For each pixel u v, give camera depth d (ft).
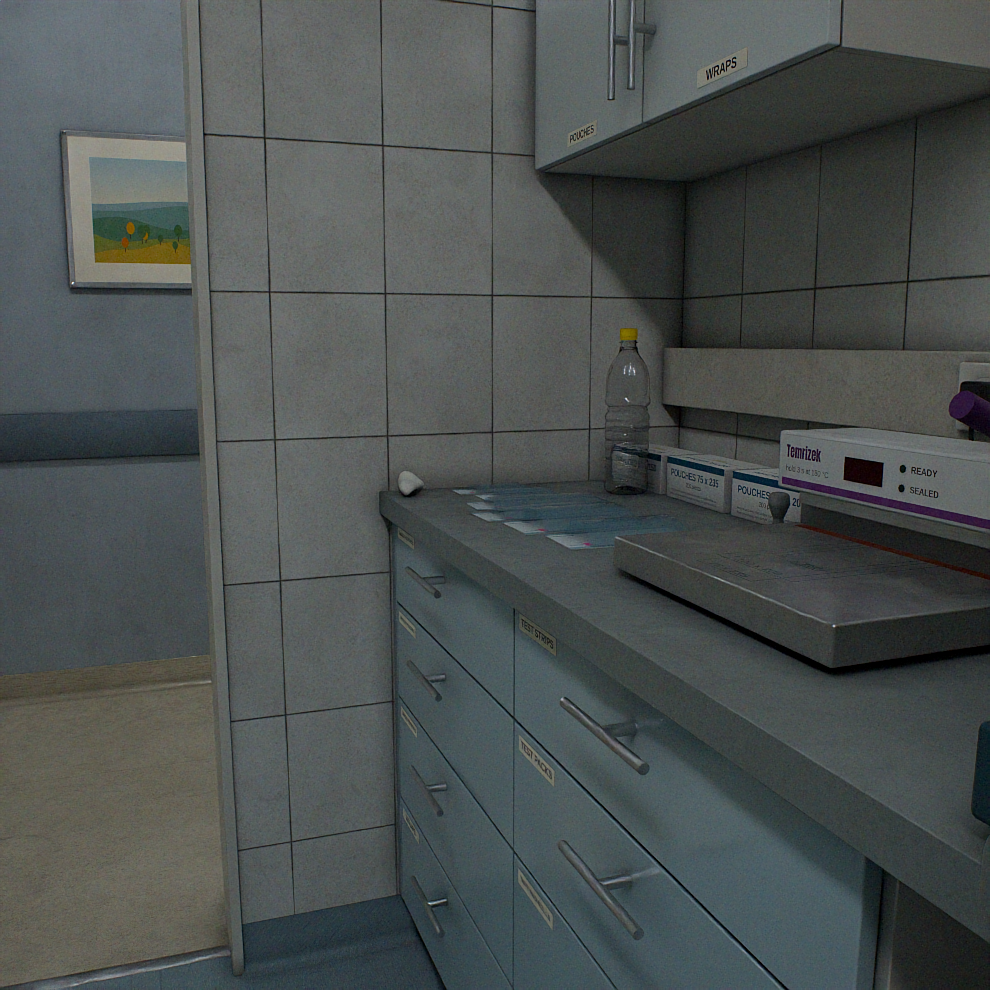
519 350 5.834
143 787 8.307
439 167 5.496
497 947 4.293
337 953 6.010
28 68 9.358
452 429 5.766
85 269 9.785
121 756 8.933
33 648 10.213
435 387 5.690
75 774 8.547
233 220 5.159
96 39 9.524
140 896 6.647
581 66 4.971
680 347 6.209
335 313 5.422
